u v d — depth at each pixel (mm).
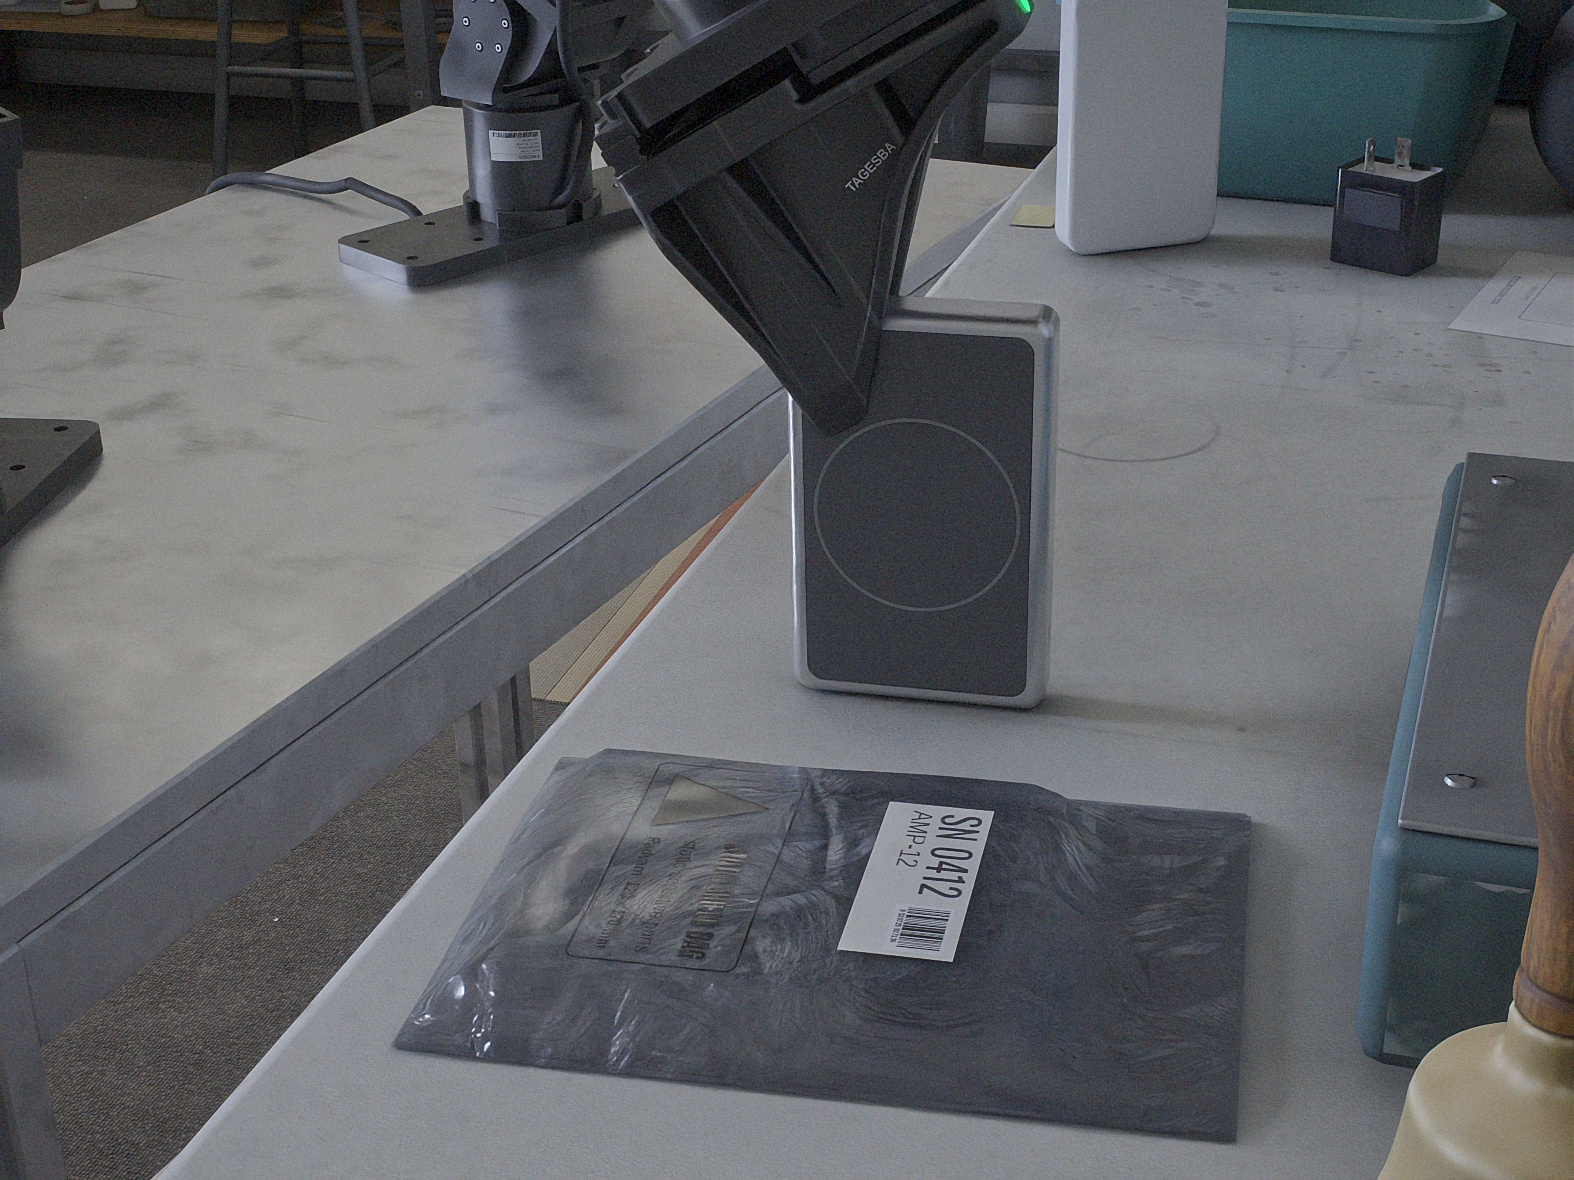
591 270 1114
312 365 1002
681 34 521
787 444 1028
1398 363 821
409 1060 469
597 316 1052
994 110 3934
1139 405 790
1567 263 918
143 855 678
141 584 803
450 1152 443
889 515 578
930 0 496
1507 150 1073
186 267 1133
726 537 698
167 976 1780
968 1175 433
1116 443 759
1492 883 423
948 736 585
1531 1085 357
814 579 591
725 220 544
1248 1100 452
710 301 546
